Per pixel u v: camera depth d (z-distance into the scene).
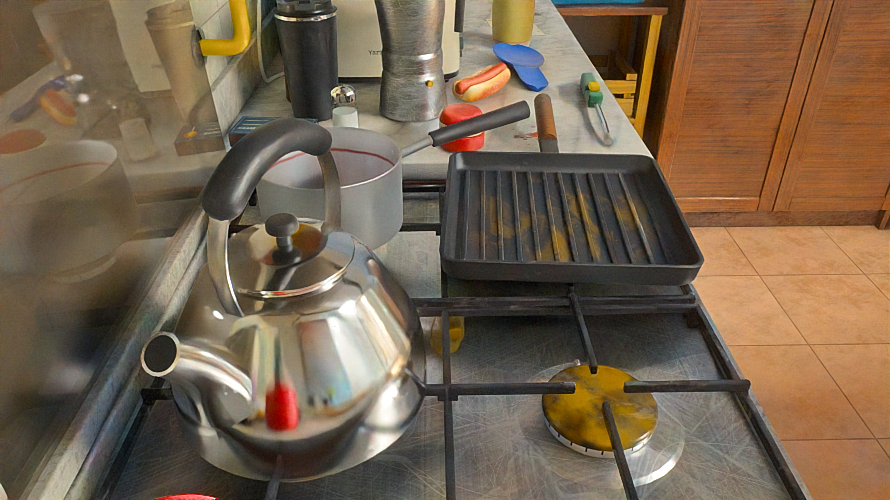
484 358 0.649
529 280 0.676
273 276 0.456
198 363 0.405
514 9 1.300
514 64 1.243
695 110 2.247
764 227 2.544
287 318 0.446
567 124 1.027
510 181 0.856
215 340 0.454
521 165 0.881
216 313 0.455
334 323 0.456
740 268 2.315
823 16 2.084
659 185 0.817
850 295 2.185
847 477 1.586
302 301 0.454
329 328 0.454
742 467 0.540
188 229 0.729
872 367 1.901
